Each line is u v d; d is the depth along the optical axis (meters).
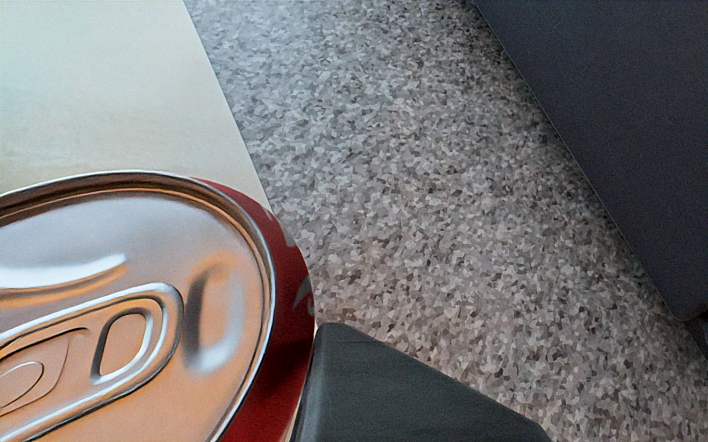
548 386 0.217
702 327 0.225
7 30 0.230
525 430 0.075
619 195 0.236
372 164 0.242
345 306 0.210
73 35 0.235
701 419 0.229
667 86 0.200
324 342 0.102
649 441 0.219
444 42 0.289
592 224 0.259
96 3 0.244
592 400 0.220
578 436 0.212
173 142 0.223
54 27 0.234
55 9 0.238
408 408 0.078
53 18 0.236
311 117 0.245
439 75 0.277
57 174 0.208
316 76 0.257
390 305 0.215
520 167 0.263
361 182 0.237
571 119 0.249
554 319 0.231
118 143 0.217
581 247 0.251
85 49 0.233
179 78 0.237
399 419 0.075
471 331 0.219
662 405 0.227
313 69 0.258
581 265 0.247
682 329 0.246
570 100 0.246
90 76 0.228
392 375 0.089
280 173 0.229
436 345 0.213
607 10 0.214
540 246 0.246
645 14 0.199
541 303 0.233
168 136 0.223
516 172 0.261
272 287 0.100
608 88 0.225
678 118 0.200
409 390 0.084
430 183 0.246
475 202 0.247
